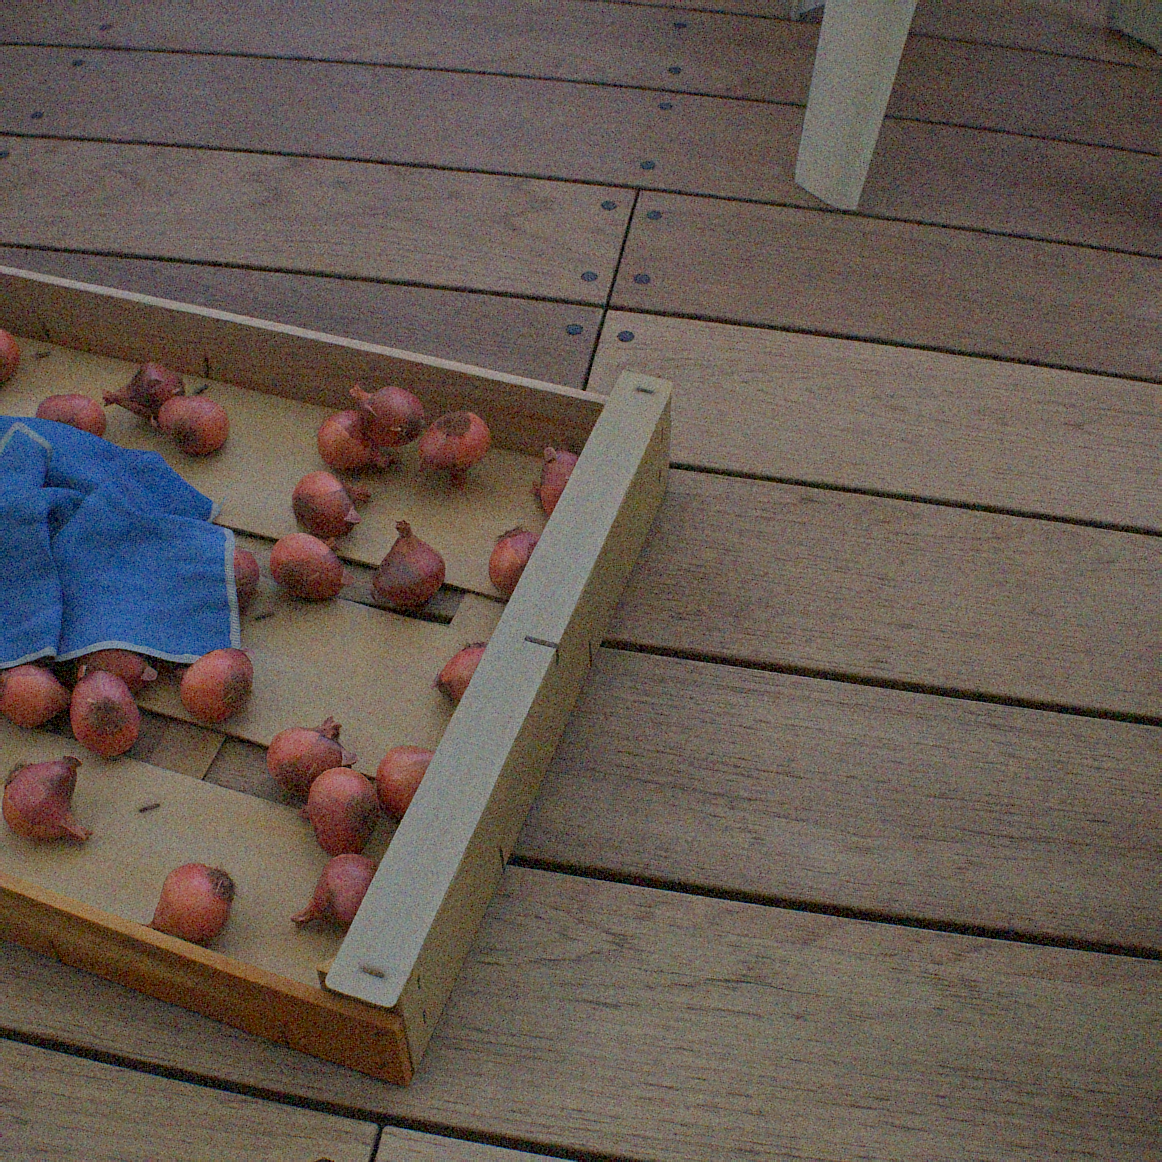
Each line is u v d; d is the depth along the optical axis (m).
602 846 0.768
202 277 1.077
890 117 1.217
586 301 1.054
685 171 1.157
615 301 1.052
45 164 1.182
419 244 1.098
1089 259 1.086
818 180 1.127
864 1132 0.665
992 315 1.042
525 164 1.165
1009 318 1.040
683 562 0.893
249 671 0.811
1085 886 0.746
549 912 0.743
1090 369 1.008
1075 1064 0.683
